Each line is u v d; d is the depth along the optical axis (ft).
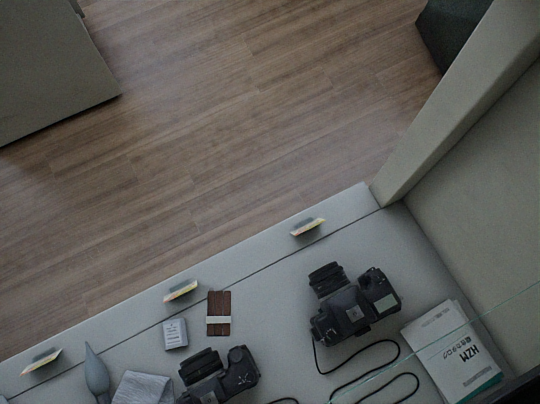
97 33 6.675
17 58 4.853
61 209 5.904
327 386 2.485
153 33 6.676
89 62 5.429
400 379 2.495
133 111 6.312
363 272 2.663
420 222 2.708
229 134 6.216
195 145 6.168
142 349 2.539
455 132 1.778
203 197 5.953
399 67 6.516
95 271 5.673
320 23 6.729
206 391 2.197
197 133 6.219
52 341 2.551
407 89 6.414
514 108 1.569
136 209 5.905
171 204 5.925
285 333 2.563
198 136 6.206
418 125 1.932
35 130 6.065
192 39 6.648
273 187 5.995
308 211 2.770
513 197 1.801
